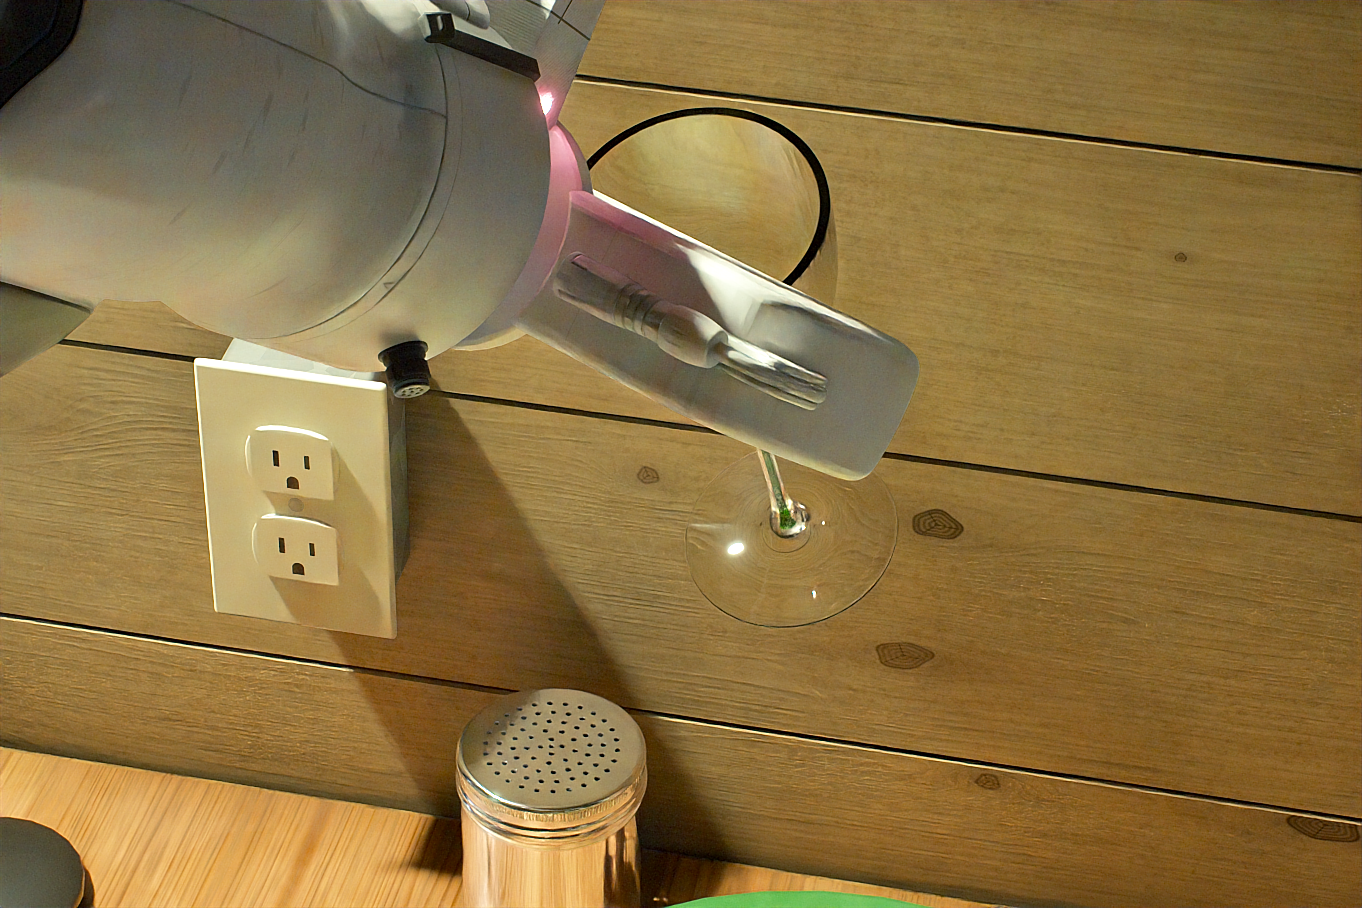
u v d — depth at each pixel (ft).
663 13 3.452
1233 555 3.712
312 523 3.762
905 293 3.595
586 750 3.782
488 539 3.929
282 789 4.251
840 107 3.482
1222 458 3.636
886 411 2.514
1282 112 3.368
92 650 4.174
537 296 2.458
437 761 4.163
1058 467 3.690
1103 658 3.839
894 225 3.546
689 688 4.002
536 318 2.456
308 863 4.118
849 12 3.405
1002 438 3.682
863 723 3.976
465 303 2.331
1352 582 3.700
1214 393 3.587
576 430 3.804
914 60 3.422
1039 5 3.354
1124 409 3.625
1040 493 3.718
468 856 3.826
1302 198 3.422
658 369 2.400
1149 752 3.909
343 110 2.129
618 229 2.434
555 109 2.498
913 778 4.011
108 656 4.175
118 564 4.079
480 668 4.055
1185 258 3.494
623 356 2.415
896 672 3.918
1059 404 3.639
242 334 2.271
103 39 1.923
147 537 4.042
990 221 3.518
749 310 2.379
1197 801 3.937
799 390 2.355
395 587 4.005
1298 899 3.996
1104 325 3.565
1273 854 3.962
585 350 2.432
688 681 3.996
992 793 3.998
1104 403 3.626
